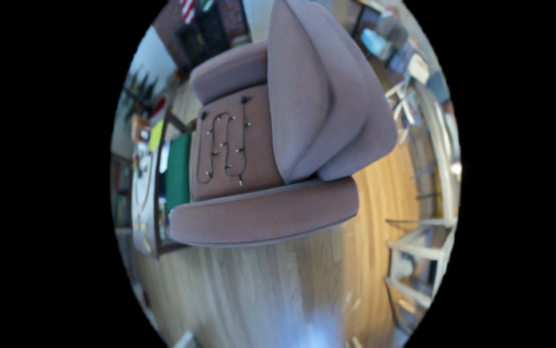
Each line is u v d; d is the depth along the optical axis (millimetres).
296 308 740
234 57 452
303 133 183
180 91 1195
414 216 846
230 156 518
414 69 419
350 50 179
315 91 130
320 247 841
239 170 502
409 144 1028
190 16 551
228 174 499
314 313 724
